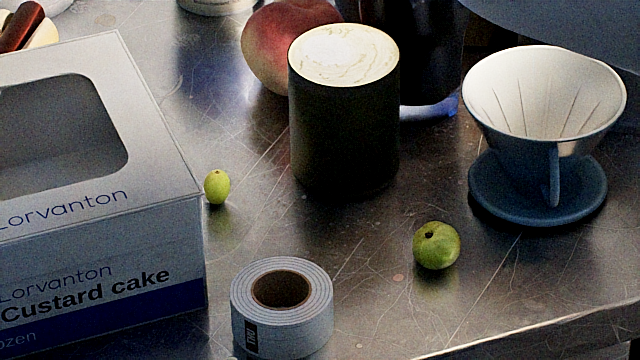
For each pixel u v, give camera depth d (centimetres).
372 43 132.6
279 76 141.4
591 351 128.0
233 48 150.7
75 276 120.7
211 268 129.8
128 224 119.3
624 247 130.6
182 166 122.3
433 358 122.7
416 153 139.5
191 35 152.3
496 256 130.2
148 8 155.5
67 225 117.8
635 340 134.2
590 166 136.3
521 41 144.9
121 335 124.7
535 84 134.9
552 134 135.2
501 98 134.2
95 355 123.3
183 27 153.2
